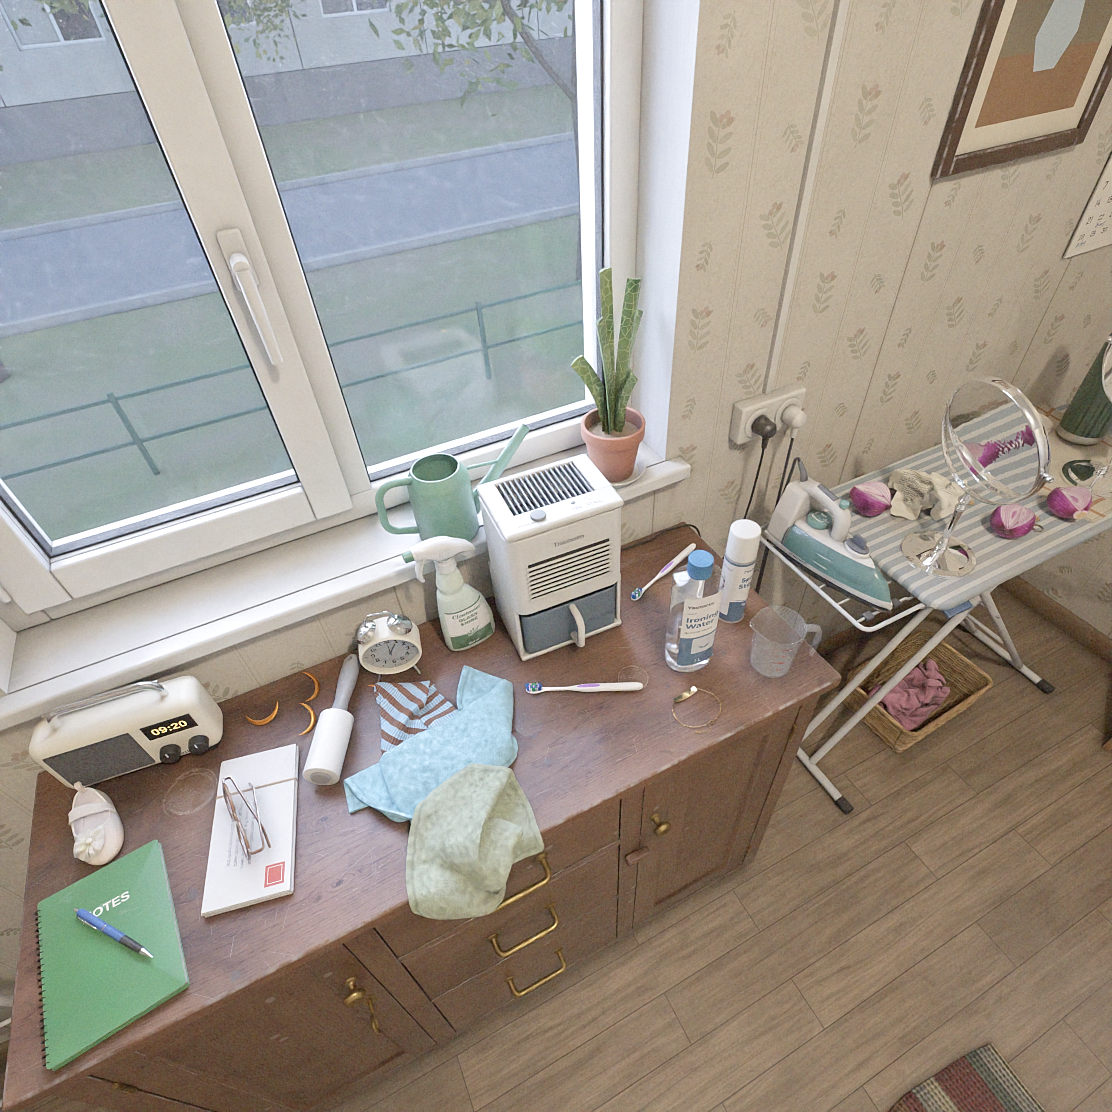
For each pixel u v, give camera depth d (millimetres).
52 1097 1398
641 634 1131
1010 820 1710
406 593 1137
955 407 1104
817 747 1889
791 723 1120
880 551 1246
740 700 1024
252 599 1020
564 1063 1393
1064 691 1978
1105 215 1357
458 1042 1429
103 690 934
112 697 900
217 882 853
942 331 1367
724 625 1135
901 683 1928
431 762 934
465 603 1055
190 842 907
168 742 953
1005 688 1997
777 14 815
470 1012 1313
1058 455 1429
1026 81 1046
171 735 946
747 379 1192
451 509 1020
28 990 786
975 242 1242
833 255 1102
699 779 1093
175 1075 881
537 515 920
